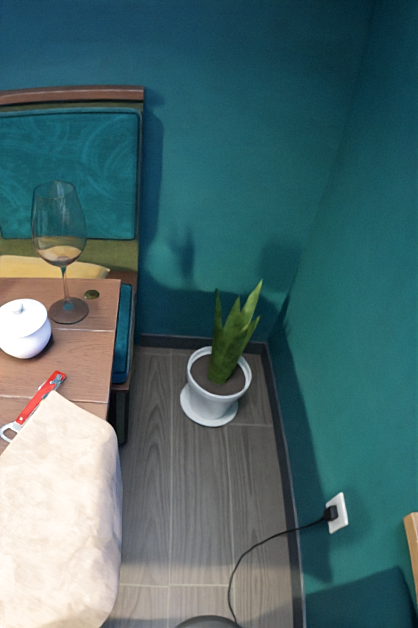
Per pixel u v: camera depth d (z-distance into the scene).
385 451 0.685
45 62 0.749
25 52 0.725
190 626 0.955
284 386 1.304
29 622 0.372
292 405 1.221
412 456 0.594
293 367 1.230
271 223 1.082
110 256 1.216
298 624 0.923
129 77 0.776
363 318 0.796
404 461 0.617
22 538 0.429
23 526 0.438
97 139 0.844
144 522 1.170
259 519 1.163
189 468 1.277
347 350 0.873
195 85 0.776
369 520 0.708
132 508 1.198
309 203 1.003
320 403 1.014
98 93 0.758
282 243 1.135
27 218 1.048
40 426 0.517
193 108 0.828
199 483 1.245
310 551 0.965
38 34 0.687
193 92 0.792
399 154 0.588
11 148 0.869
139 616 0.999
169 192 1.042
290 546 1.085
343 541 0.801
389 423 0.680
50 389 0.548
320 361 1.027
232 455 1.302
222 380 1.243
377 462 0.710
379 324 0.729
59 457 0.493
